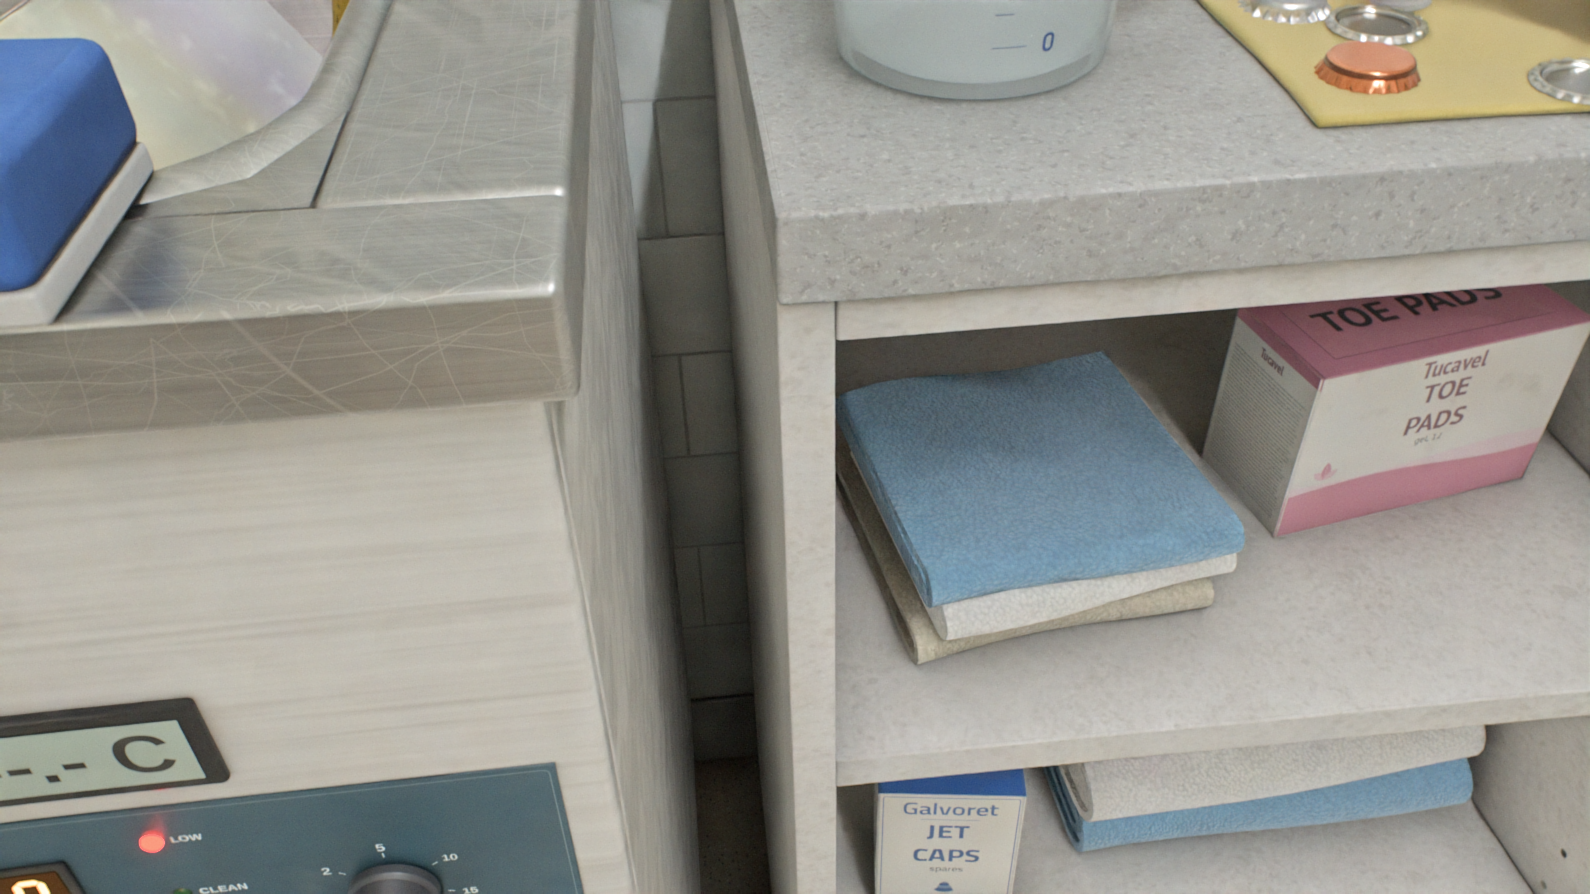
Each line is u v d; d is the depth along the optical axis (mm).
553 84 323
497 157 291
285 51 479
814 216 350
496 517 299
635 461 609
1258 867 770
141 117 425
